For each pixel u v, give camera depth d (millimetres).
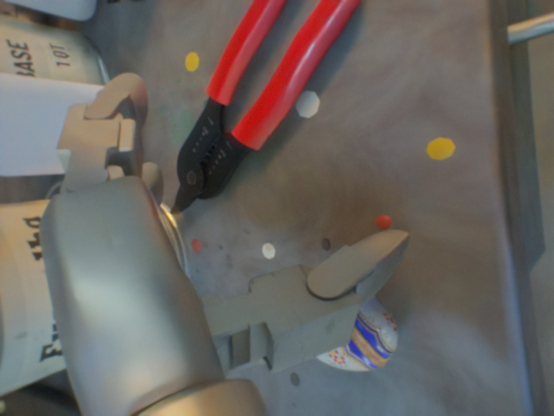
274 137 254
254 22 238
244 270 279
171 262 135
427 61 197
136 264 129
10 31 307
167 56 305
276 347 148
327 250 238
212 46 278
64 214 138
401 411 220
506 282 185
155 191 246
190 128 298
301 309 150
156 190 248
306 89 237
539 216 315
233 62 251
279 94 233
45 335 237
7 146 264
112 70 346
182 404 108
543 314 748
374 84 213
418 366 213
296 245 251
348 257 169
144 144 331
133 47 327
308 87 236
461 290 197
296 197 248
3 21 311
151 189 244
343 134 226
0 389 235
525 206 278
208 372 123
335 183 231
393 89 207
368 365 199
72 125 180
